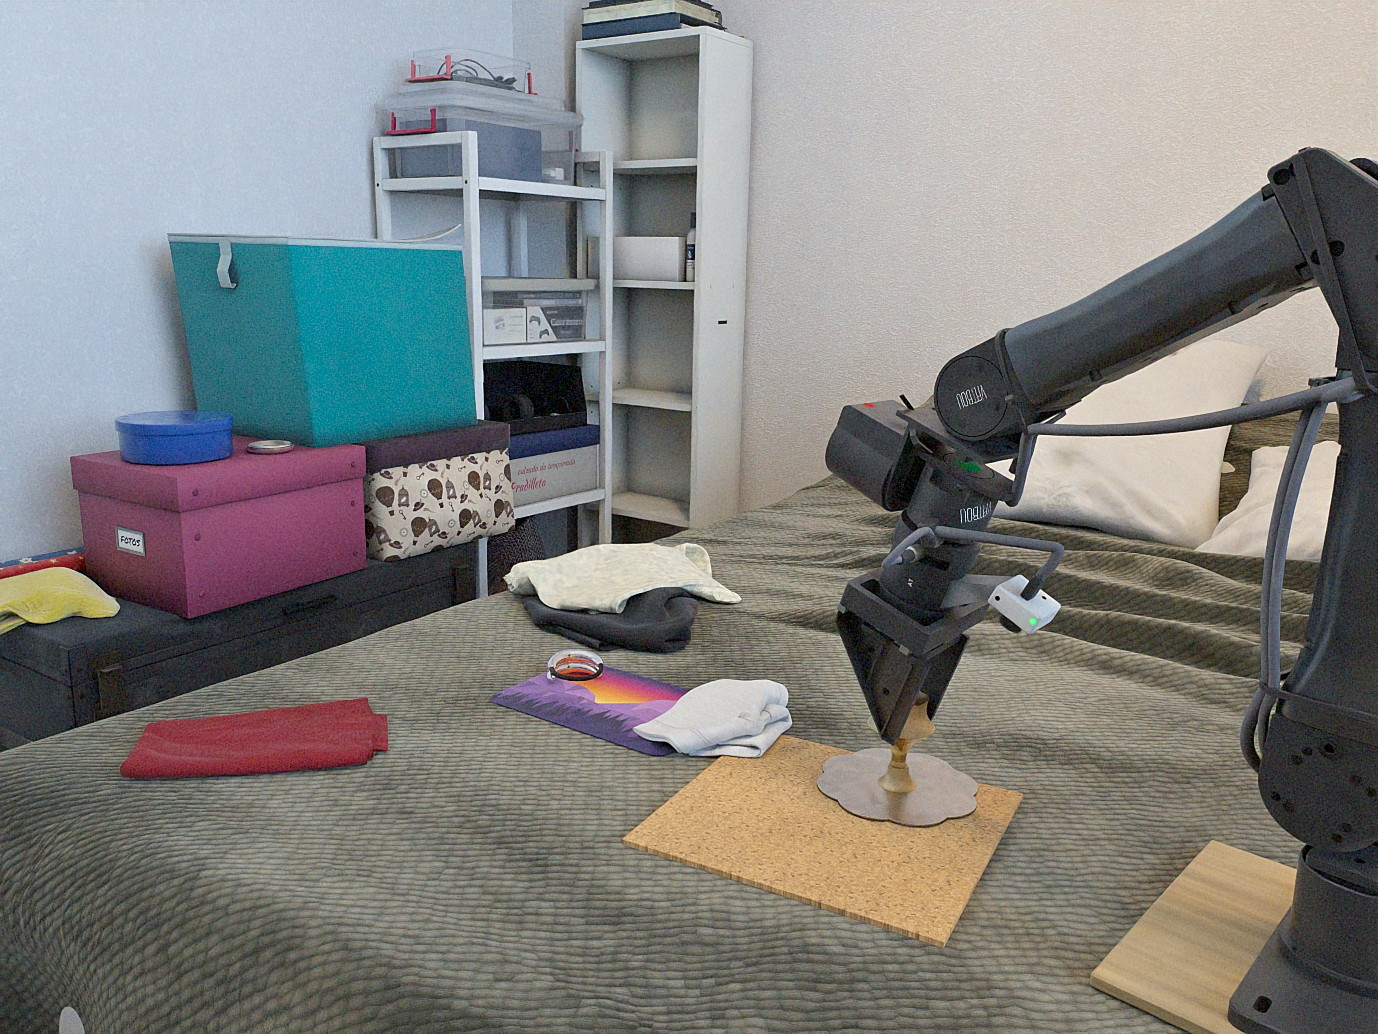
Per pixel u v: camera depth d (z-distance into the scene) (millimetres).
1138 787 866
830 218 2434
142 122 1962
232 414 1950
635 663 1104
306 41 2202
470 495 2069
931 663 838
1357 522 570
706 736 893
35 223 1843
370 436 1930
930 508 753
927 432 745
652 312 2732
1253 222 583
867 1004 606
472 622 1210
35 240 1846
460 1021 579
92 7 1871
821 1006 603
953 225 2278
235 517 1681
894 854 750
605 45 2457
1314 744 598
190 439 1672
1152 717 1004
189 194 2048
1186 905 691
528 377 2685
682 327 2687
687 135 2587
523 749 907
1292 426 1870
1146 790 862
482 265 2672
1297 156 551
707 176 2382
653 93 2622
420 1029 580
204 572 1649
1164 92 2016
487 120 2621
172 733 901
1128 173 2072
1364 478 565
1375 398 553
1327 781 596
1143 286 630
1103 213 2108
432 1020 582
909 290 2356
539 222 2700
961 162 2247
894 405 818
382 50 2352
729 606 1290
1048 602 747
